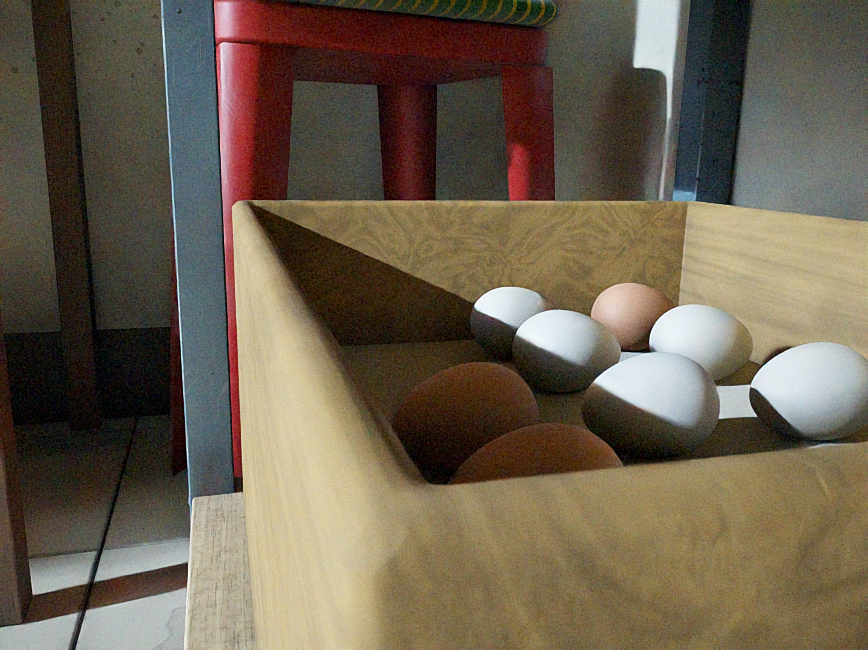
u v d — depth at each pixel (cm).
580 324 37.6
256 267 22.0
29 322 94.1
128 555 66.5
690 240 52.9
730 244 48.8
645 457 30.8
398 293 48.6
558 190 86.9
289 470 11.5
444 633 6.9
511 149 62.4
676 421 29.0
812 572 7.9
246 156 53.3
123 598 60.2
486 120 104.2
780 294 44.6
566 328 37.3
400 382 40.0
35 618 57.5
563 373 37.2
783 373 32.0
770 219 45.1
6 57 87.2
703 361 39.2
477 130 104.1
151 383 99.8
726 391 39.6
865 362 32.1
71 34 87.4
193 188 46.9
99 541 68.7
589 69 78.5
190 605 39.2
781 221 44.3
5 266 92.0
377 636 6.7
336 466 8.2
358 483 7.5
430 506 7.1
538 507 7.2
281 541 14.1
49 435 93.3
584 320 38.0
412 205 47.7
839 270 40.3
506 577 6.9
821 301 41.6
